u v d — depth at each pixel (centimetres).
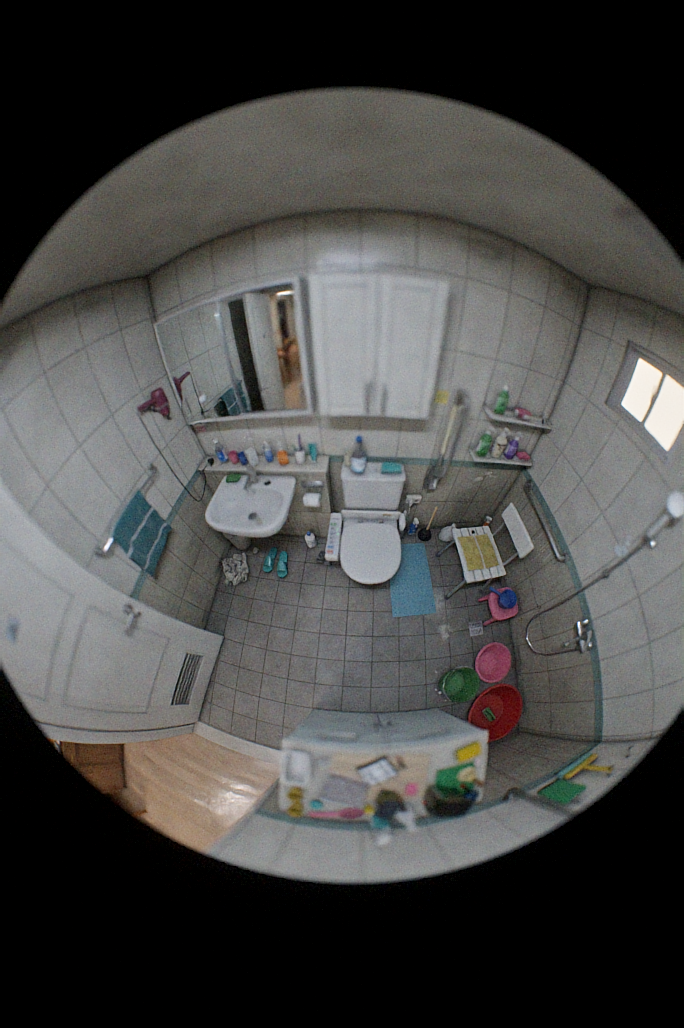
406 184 24.1
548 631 89.9
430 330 74.6
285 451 139.9
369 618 151.3
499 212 25.4
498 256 52.1
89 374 43.6
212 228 37.5
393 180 22.7
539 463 126.0
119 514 73.4
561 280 47.7
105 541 62.2
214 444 146.1
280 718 93.1
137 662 51.8
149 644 63.8
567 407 92.5
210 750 59.4
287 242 57.4
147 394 86.4
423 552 189.9
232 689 103.5
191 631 98.4
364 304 69.1
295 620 149.1
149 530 87.7
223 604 152.3
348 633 143.2
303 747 44.3
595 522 72.7
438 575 173.8
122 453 74.8
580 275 37.6
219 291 71.4
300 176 19.4
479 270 60.7
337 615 153.1
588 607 64.4
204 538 152.4
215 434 139.4
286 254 62.2
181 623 91.3
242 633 137.3
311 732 56.8
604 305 38.0
